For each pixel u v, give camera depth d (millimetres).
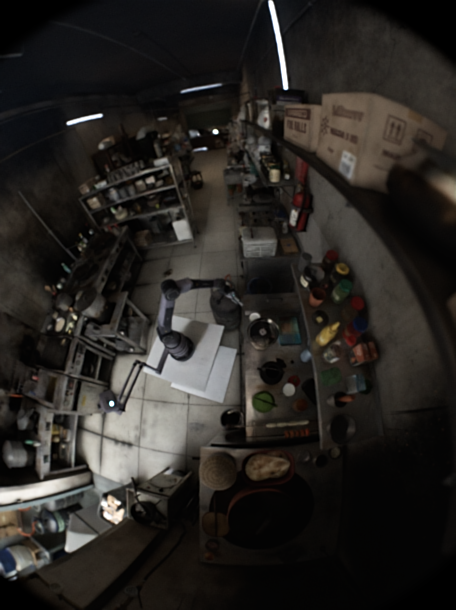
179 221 2666
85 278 1914
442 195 108
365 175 284
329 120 297
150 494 845
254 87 1707
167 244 3050
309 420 946
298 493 654
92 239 2387
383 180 276
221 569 387
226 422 1650
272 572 331
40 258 1543
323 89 456
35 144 952
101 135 2063
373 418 541
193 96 4184
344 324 785
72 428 1482
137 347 2035
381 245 541
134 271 3060
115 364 2185
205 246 3106
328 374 678
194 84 2496
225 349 2106
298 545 448
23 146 806
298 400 932
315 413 964
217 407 1793
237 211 2121
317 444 790
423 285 164
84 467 1392
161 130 4525
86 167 2000
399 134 161
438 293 152
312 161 435
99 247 2130
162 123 4489
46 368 1385
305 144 494
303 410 941
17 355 1196
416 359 384
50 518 628
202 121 6630
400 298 471
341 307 832
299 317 1320
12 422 919
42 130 937
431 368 313
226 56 1312
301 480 695
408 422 361
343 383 651
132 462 1518
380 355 589
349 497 531
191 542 636
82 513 783
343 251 858
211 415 1756
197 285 865
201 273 2780
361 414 565
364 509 383
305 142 487
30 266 1405
